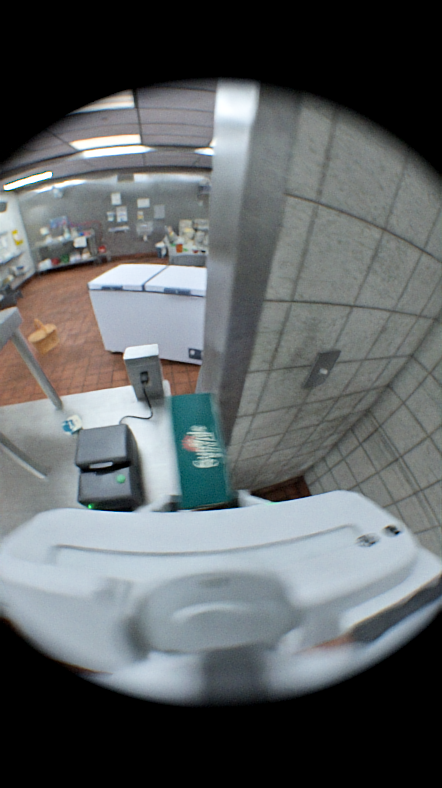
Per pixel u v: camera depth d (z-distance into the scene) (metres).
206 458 0.147
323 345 0.409
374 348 0.466
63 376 2.001
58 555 0.065
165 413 0.715
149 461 0.593
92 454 0.461
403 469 0.617
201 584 0.052
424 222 0.220
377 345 0.460
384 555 0.055
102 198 3.881
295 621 0.054
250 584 0.052
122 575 0.061
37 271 4.309
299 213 0.208
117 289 1.623
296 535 0.082
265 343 0.367
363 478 0.823
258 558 0.073
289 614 0.053
